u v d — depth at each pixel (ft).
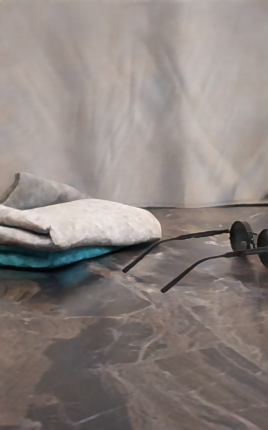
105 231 3.586
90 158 4.815
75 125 4.822
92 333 2.648
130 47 4.654
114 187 4.812
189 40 4.507
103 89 4.715
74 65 4.740
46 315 2.874
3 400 2.174
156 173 4.757
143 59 4.649
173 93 4.588
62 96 4.818
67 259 3.512
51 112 4.850
